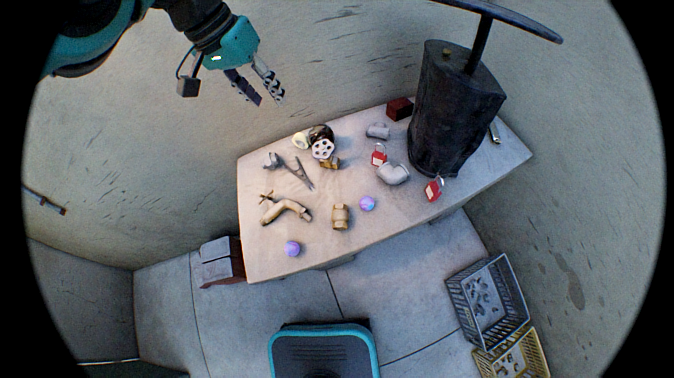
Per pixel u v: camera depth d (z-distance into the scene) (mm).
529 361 392
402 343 677
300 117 548
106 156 287
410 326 717
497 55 409
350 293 849
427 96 299
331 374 475
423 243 926
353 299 831
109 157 296
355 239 394
